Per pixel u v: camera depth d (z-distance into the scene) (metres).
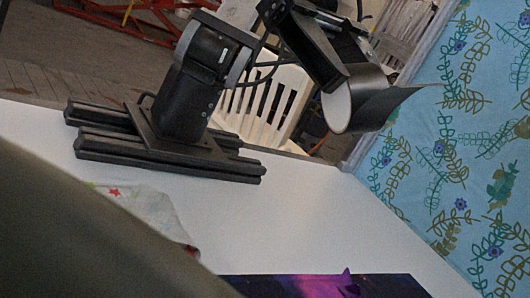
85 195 0.090
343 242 0.685
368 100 0.374
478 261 0.763
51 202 0.087
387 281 0.638
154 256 0.085
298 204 0.729
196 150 0.640
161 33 4.793
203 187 0.635
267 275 0.520
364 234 0.745
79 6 4.230
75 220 0.086
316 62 0.425
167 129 0.631
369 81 0.408
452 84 0.860
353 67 0.417
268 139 1.734
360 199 0.880
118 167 0.578
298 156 0.943
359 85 0.404
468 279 0.769
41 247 0.084
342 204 0.815
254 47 0.617
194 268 0.086
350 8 7.792
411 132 0.907
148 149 0.583
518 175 0.741
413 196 0.876
